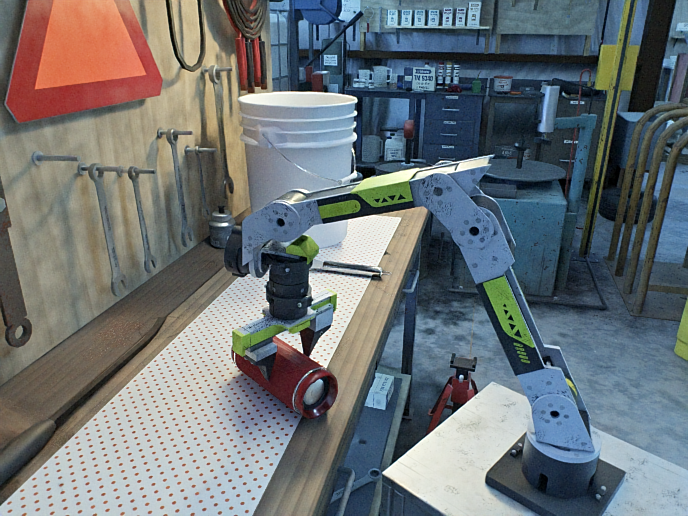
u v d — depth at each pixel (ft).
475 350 8.919
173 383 2.986
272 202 2.398
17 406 2.808
